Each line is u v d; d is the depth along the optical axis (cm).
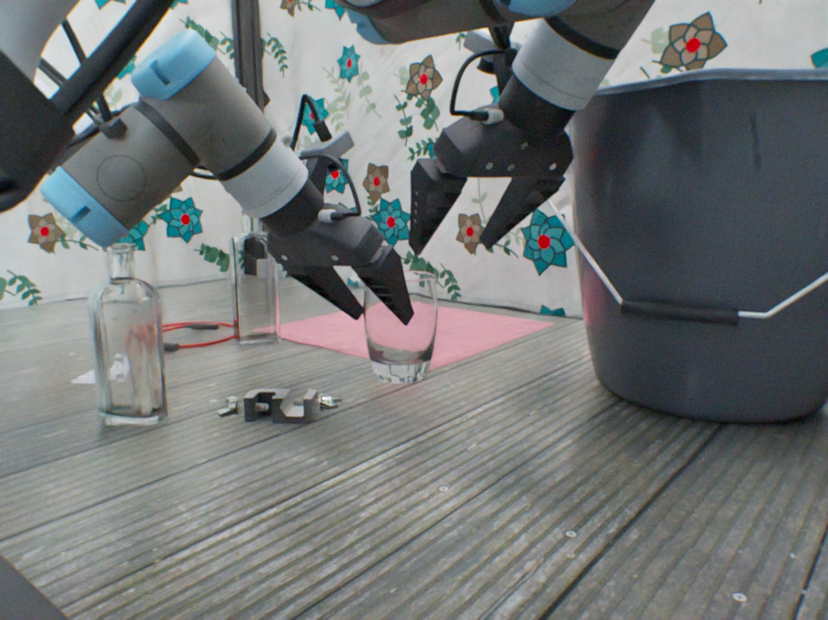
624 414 56.9
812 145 45.3
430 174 48.7
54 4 15.9
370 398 61.1
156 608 31.1
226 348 79.5
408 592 32.3
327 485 43.7
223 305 107.0
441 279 112.4
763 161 46.0
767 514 39.8
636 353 55.6
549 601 31.6
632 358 56.2
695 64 82.0
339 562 34.8
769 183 46.4
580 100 46.4
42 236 107.6
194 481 44.3
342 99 121.5
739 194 47.1
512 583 33.0
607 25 42.2
